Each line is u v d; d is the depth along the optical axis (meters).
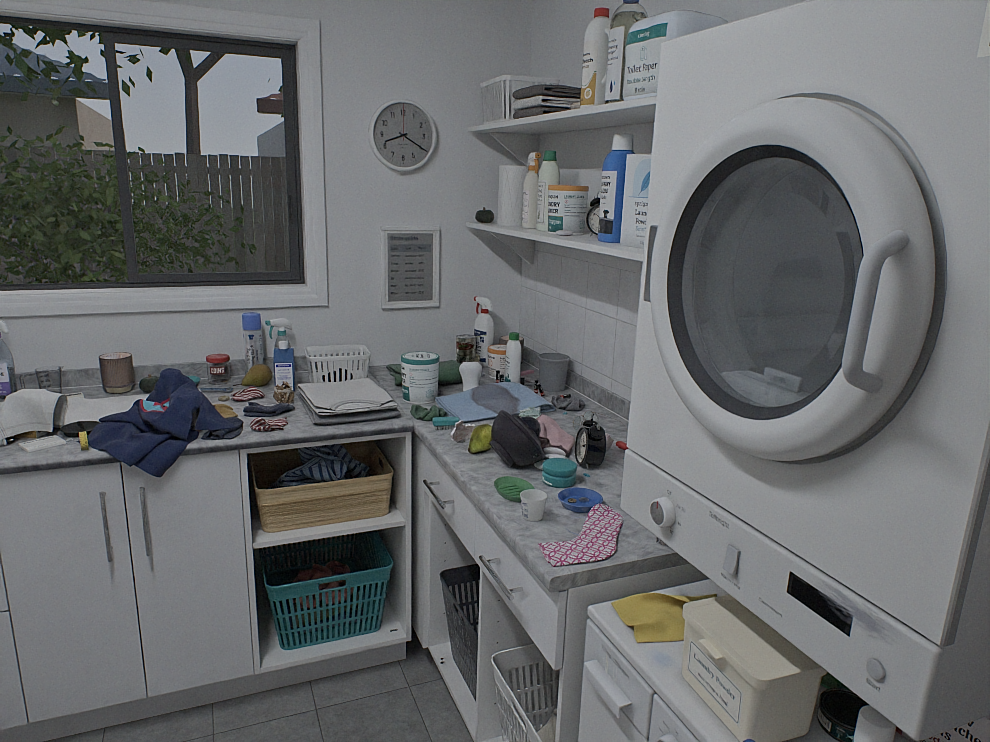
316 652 2.257
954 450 0.701
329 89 2.457
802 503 0.889
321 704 2.226
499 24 2.622
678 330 1.044
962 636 0.739
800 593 0.896
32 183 4.090
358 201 2.591
